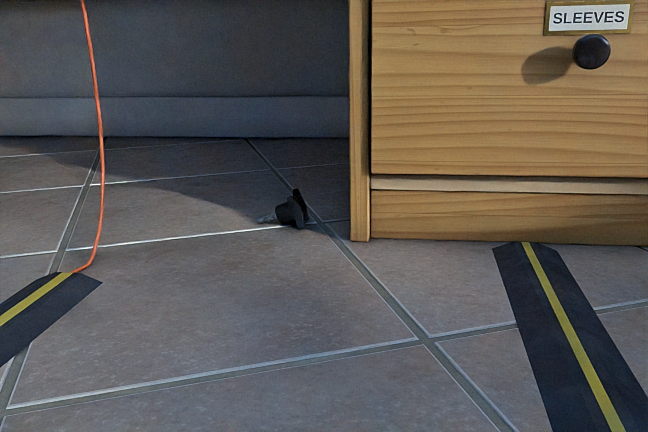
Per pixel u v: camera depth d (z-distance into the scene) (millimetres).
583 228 640
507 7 564
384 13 583
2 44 1357
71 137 1377
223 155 1144
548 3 557
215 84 1308
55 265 630
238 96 1309
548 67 575
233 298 539
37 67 1361
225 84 1305
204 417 375
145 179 975
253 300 534
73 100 1359
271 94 1296
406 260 616
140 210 808
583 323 464
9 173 1039
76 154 1186
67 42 1332
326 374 418
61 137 1380
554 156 600
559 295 509
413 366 425
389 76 601
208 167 1048
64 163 1107
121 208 819
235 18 1258
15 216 795
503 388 397
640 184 612
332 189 889
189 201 845
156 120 1343
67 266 622
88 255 651
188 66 1305
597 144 590
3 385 418
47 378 421
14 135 1411
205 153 1166
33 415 381
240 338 469
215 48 1284
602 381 387
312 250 650
